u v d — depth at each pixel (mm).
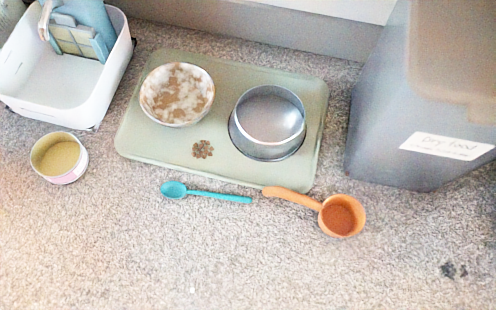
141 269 543
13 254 557
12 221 577
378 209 566
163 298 526
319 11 607
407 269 531
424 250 540
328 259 540
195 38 706
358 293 521
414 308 511
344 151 605
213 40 703
